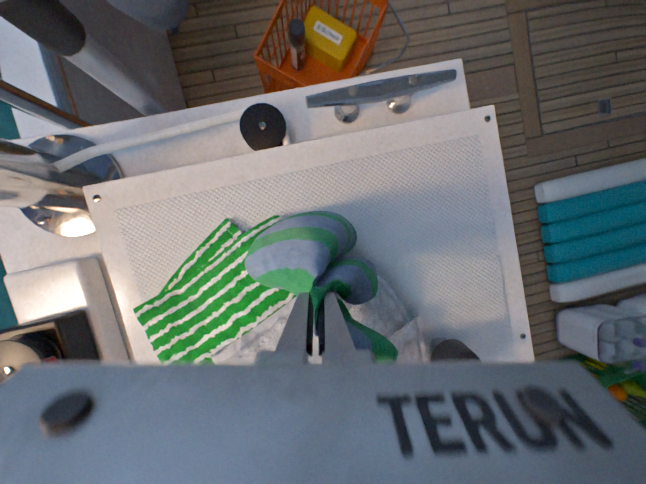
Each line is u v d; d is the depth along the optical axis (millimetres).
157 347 243
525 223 1208
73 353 265
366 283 157
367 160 289
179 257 280
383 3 888
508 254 311
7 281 281
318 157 285
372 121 330
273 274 156
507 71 1152
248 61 1061
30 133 461
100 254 315
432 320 308
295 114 322
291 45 938
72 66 491
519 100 1165
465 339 313
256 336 227
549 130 1187
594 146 1210
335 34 995
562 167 1204
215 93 1060
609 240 1150
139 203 274
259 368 51
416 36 1109
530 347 322
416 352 272
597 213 1156
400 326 275
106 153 281
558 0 1148
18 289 283
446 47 1122
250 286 245
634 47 1192
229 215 281
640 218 1158
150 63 816
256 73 1067
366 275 159
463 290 308
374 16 1089
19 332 254
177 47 1036
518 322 319
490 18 1129
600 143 1211
